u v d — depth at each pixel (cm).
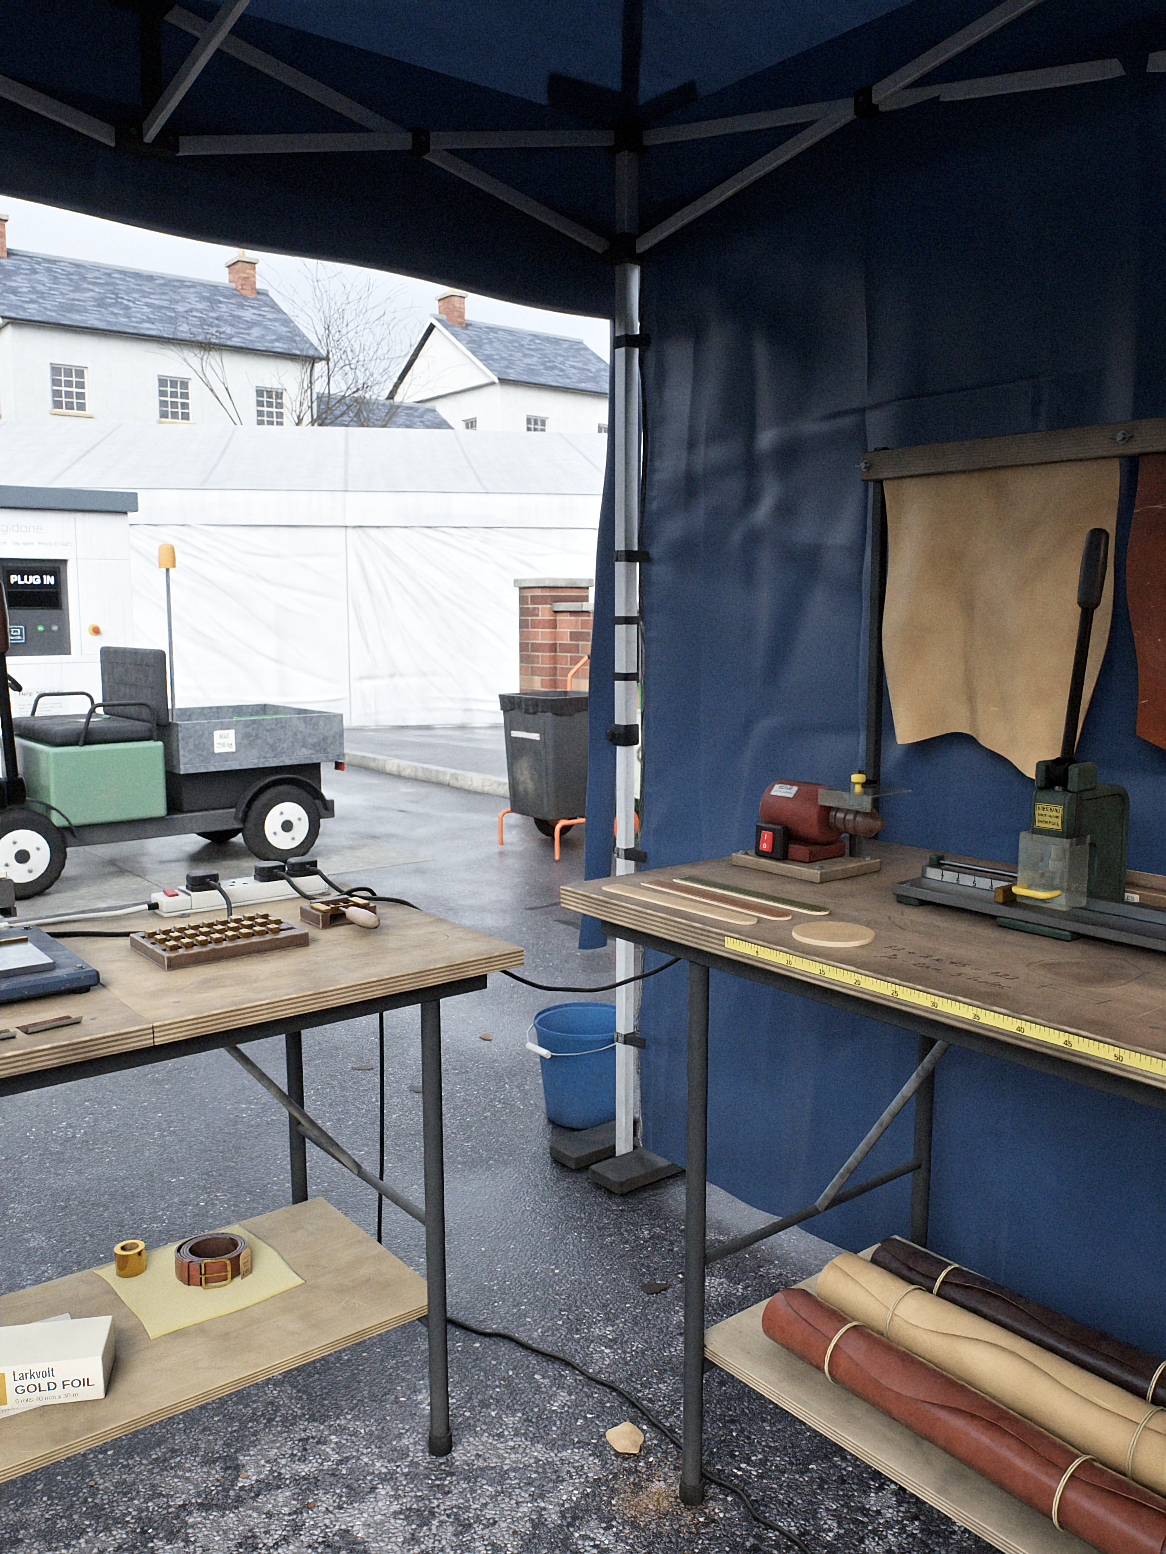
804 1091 236.3
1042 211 183.1
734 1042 250.6
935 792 208.1
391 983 161.8
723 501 239.3
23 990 148.0
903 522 197.5
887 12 202.4
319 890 208.2
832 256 213.8
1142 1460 137.6
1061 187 180.4
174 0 188.3
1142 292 170.9
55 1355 157.6
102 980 159.0
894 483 197.0
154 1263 191.8
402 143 217.7
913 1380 149.6
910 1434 151.5
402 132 217.6
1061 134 179.2
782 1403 159.6
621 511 258.9
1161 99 166.6
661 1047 268.9
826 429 218.9
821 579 223.7
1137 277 171.2
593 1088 294.7
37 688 707.8
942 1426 144.6
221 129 201.1
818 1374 163.9
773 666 233.4
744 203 228.4
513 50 222.1
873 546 202.9
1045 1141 196.4
